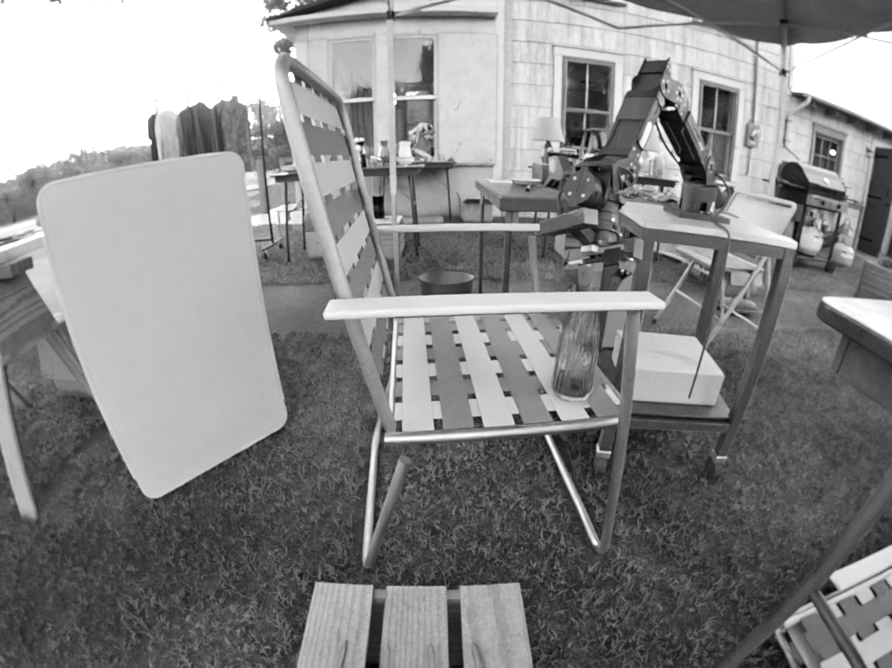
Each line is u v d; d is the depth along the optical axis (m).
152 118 2.800
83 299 0.698
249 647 0.620
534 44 4.296
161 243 0.823
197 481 1.023
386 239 3.204
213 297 0.976
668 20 4.054
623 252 0.617
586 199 0.618
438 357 0.888
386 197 5.111
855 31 1.192
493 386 0.779
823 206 3.086
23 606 0.551
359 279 0.717
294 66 0.457
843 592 0.581
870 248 5.017
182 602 0.681
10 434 0.746
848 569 0.587
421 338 0.974
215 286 0.973
